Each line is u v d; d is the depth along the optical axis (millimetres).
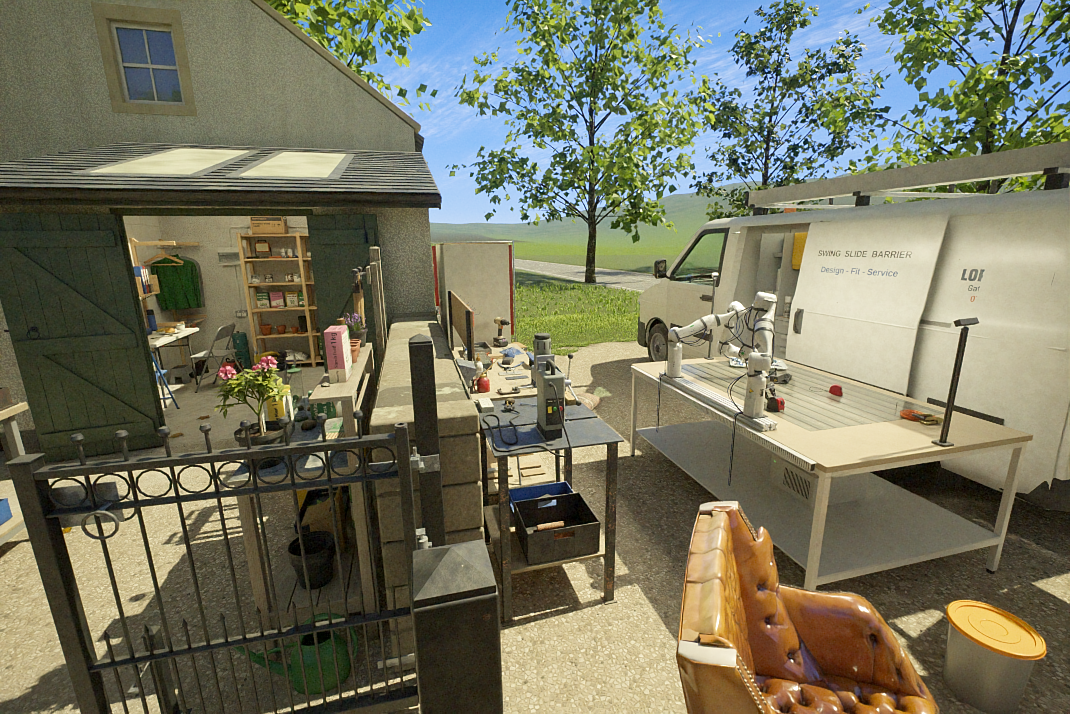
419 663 440
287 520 3101
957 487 3408
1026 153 2754
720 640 968
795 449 2206
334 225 4205
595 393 5661
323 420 1483
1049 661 1996
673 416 4877
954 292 2900
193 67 6223
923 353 3062
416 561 477
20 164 4255
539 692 1886
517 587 2467
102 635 2193
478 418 1823
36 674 1995
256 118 6520
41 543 1367
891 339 3184
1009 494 2413
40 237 3646
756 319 2710
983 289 2755
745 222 4755
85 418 4006
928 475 3261
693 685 957
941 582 2464
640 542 2826
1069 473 2458
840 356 3575
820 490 2084
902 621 2215
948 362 2922
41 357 3792
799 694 1392
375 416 1789
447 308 4130
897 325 3136
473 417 1813
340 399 1874
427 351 1603
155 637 1678
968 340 2810
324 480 1545
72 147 6084
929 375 3036
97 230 3795
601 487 3471
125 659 1522
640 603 2347
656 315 6400
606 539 2290
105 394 4012
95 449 4078
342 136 6834
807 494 2766
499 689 470
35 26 5745
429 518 1739
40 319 3760
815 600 1475
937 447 2208
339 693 1718
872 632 1389
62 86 5927
